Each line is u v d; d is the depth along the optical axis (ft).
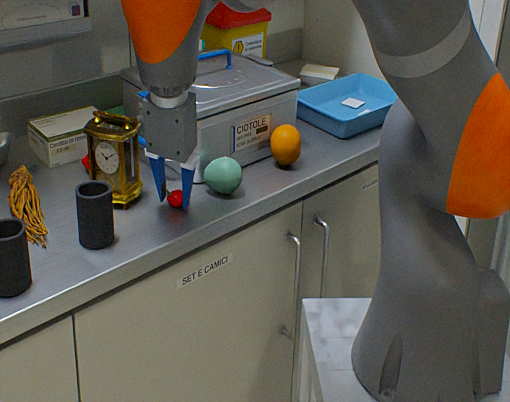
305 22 6.595
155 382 3.934
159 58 3.247
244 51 5.466
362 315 4.267
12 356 3.166
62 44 4.833
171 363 3.987
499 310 3.591
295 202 4.441
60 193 4.055
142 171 4.354
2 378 3.163
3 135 4.419
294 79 4.603
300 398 4.543
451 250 3.457
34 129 4.408
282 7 6.347
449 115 2.866
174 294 3.832
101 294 3.397
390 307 3.551
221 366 4.348
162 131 3.591
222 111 4.189
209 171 4.060
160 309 3.785
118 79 5.195
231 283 4.174
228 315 4.246
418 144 3.181
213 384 4.342
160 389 3.984
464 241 3.563
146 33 3.166
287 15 6.428
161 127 3.579
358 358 3.789
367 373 3.690
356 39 6.148
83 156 4.474
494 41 5.110
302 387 4.509
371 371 3.665
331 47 6.406
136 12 3.121
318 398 3.800
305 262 4.699
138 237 3.663
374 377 3.644
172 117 3.515
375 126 5.151
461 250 3.494
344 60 6.316
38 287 3.243
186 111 3.517
